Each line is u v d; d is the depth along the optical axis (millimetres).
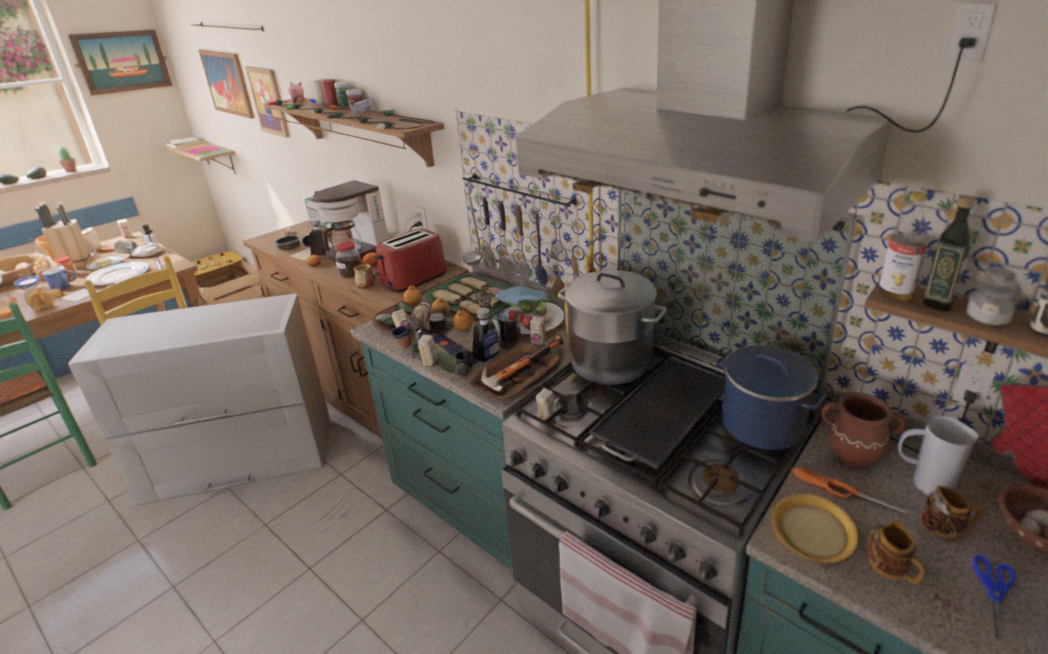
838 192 1185
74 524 2517
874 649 1258
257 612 2157
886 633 1239
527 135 1530
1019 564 1301
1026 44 1228
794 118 1428
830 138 1253
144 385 2402
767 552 1334
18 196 3431
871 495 1478
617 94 1751
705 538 1395
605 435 1651
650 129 1432
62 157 3564
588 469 1587
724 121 1406
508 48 2078
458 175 2493
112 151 3731
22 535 2470
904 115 1410
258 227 3949
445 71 2314
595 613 1641
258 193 3758
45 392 2620
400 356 2046
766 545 1350
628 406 1762
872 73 1419
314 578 2278
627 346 1800
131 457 2505
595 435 1652
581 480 1618
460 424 2017
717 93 1422
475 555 2363
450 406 2027
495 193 2387
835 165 1172
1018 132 1289
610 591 1563
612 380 1855
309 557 2362
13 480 2745
